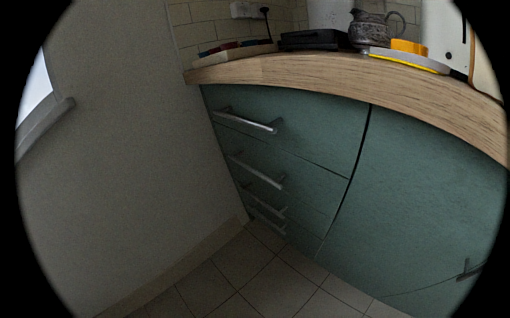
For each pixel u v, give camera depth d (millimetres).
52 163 165
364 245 280
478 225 58
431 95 69
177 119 437
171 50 330
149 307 498
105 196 323
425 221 142
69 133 197
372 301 438
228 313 527
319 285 593
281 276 670
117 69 247
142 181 414
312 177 299
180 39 324
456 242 94
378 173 184
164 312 493
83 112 216
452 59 93
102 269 321
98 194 303
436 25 84
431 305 137
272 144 336
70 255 206
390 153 157
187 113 454
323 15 278
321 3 255
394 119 133
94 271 288
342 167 230
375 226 231
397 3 224
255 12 408
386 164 168
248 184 543
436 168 111
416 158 130
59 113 139
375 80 101
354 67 109
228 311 536
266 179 355
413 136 123
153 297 552
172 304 544
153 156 419
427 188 128
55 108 126
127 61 257
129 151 355
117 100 281
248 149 430
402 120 126
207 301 579
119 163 340
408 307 226
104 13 137
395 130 138
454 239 97
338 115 189
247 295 605
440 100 64
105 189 319
